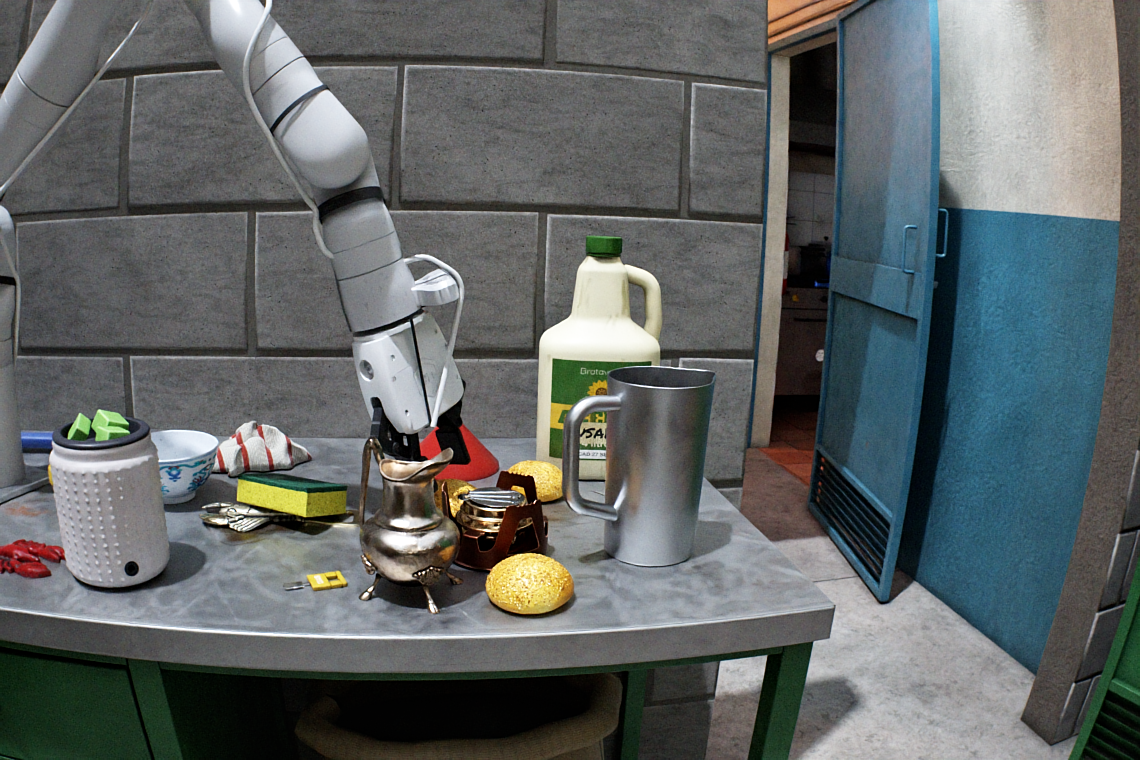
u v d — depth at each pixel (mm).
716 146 1124
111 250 995
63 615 538
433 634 598
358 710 985
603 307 970
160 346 1034
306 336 1071
